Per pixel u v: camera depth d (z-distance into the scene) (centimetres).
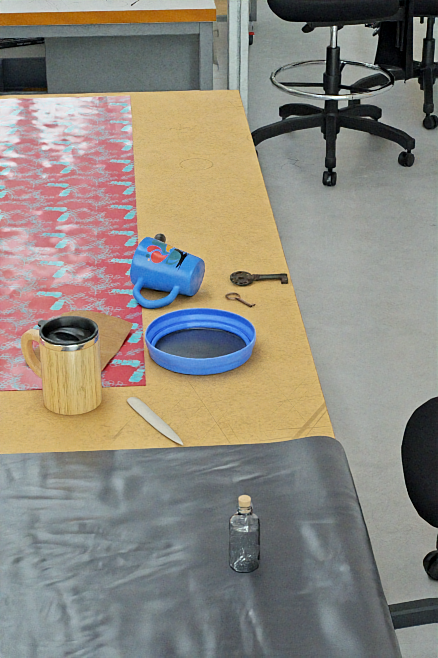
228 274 255.7
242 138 320.7
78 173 300.9
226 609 170.4
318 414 211.5
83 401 210.9
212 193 290.8
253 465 198.8
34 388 218.4
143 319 239.7
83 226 275.2
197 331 235.0
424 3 543.4
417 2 543.8
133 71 450.4
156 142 318.4
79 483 194.9
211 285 251.6
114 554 180.3
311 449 201.3
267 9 719.6
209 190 292.3
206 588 174.0
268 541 182.7
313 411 212.3
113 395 216.7
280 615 169.4
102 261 260.6
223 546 181.8
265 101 586.6
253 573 176.7
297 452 201.2
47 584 174.8
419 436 257.6
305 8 483.6
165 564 178.4
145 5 427.1
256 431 207.2
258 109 577.4
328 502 189.5
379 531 314.7
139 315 240.7
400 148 535.7
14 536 183.8
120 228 274.3
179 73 451.8
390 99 588.6
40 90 494.1
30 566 178.1
